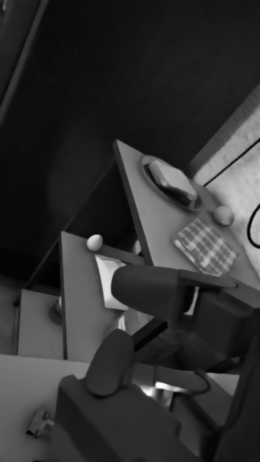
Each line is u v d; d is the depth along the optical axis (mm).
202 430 134
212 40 727
